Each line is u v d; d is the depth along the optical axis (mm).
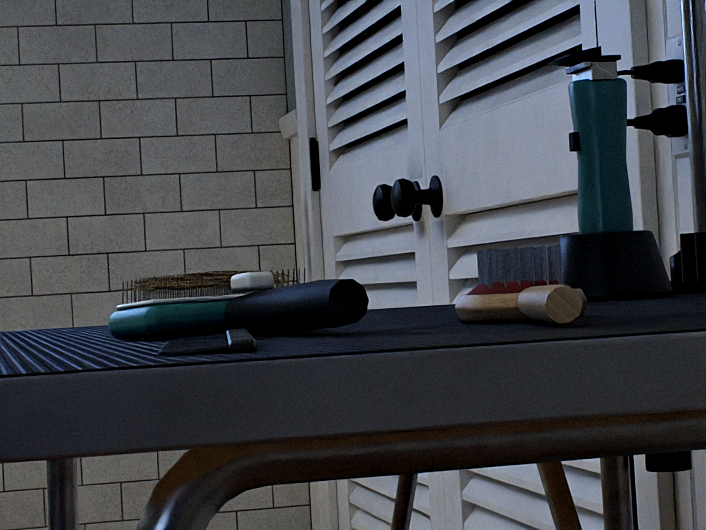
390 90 2709
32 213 3422
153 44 3481
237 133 3516
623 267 1257
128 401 560
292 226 3535
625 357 597
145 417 561
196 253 3492
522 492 2221
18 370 587
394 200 2444
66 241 3436
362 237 3057
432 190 2453
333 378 575
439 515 2548
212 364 570
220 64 3510
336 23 3062
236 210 3511
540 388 591
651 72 1589
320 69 3202
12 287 3411
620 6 1703
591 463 1915
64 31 3443
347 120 3265
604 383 596
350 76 3074
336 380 575
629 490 1476
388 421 579
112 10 3465
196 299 880
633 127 1688
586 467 1932
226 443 567
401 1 2601
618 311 926
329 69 3182
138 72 3473
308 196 3286
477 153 2264
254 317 846
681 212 1631
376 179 2820
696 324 655
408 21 2567
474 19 2253
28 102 3427
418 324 895
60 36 3441
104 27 3461
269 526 3513
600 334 610
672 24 1627
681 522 1670
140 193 3470
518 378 589
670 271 1524
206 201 3498
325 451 655
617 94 1281
